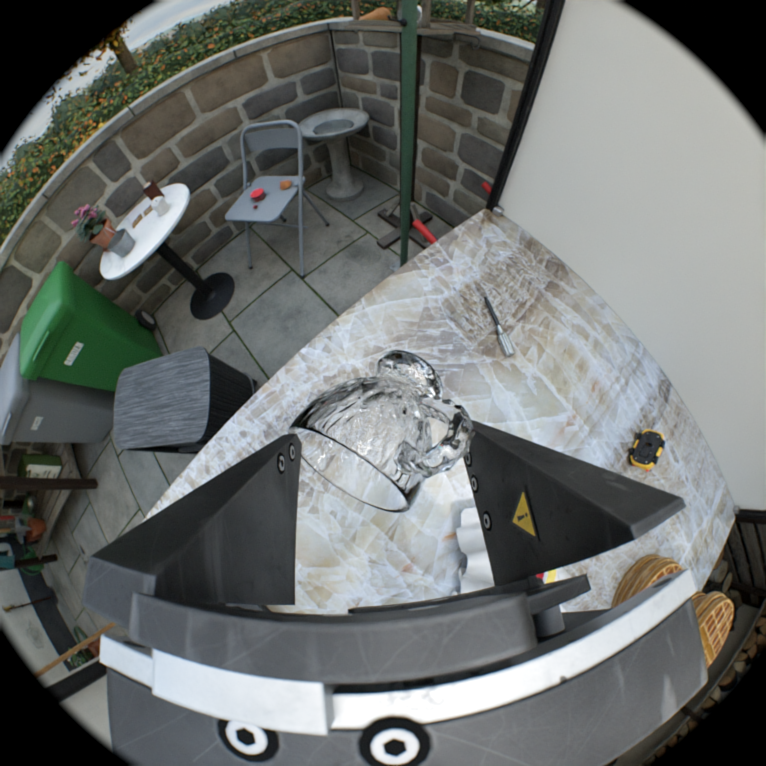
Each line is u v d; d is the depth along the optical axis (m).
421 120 1.036
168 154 0.833
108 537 1.174
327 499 0.406
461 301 0.475
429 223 1.606
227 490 0.059
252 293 1.521
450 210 1.490
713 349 0.289
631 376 0.436
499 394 0.436
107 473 1.281
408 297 0.478
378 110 1.134
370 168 1.675
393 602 0.365
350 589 0.371
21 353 0.544
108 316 0.981
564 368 0.443
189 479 0.414
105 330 0.914
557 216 0.422
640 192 0.251
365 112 1.142
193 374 0.856
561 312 0.468
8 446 0.784
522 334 0.458
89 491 1.247
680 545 0.344
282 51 0.696
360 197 1.683
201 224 1.359
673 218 0.231
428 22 0.334
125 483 1.268
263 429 0.432
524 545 0.066
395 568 0.379
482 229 0.515
